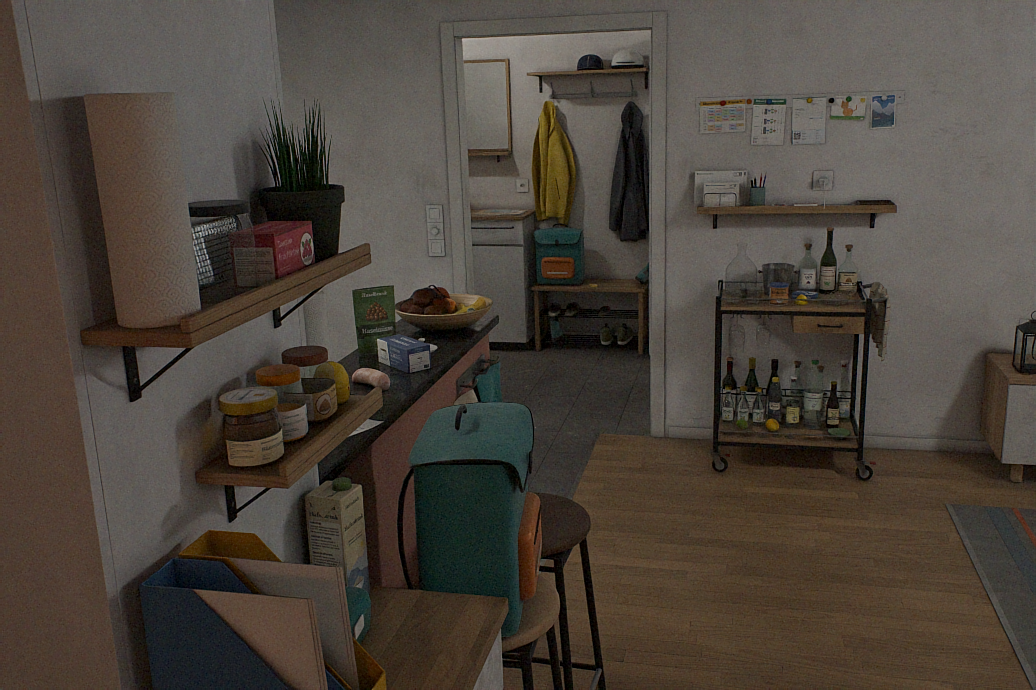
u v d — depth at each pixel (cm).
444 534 177.0
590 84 650.9
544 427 519.7
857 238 454.7
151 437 124.5
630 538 389.1
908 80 433.0
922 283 453.5
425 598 171.4
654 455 475.5
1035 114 425.7
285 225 138.0
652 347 488.4
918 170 441.5
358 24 480.6
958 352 457.9
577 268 656.1
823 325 421.7
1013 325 449.6
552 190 661.9
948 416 466.5
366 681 132.3
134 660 122.6
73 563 116.8
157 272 109.2
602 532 395.1
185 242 111.4
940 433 469.3
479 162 681.1
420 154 490.5
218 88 138.1
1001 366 433.1
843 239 456.1
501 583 178.6
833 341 469.2
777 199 458.0
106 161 106.0
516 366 636.4
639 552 377.3
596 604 340.5
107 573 116.8
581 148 663.0
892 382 468.1
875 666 300.7
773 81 445.2
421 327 274.9
